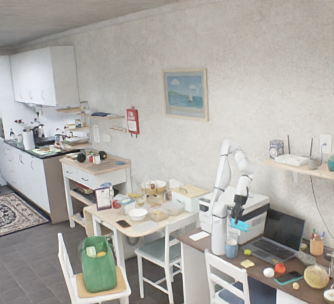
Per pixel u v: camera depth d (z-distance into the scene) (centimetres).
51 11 302.3
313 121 232.6
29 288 341.3
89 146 478.4
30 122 609.1
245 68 266.7
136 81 375.7
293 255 228.2
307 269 198.0
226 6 269.0
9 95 591.9
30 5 265.3
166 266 285.6
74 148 494.0
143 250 306.7
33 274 365.6
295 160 229.1
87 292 251.7
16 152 553.3
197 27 295.8
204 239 260.2
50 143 533.1
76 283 263.5
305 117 236.6
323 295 188.6
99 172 390.7
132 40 368.0
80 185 457.4
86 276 247.6
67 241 434.9
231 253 231.5
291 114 244.3
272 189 268.0
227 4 267.9
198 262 280.7
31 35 491.3
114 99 415.4
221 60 282.9
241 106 276.3
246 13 256.5
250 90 267.0
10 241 440.5
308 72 228.9
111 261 252.0
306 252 232.9
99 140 460.9
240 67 270.0
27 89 541.3
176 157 348.1
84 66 457.0
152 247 311.0
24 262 389.8
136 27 358.9
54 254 405.1
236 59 271.5
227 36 273.8
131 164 412.8
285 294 199.8
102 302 316.7
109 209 322.3
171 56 326.9
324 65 219.7
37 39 549.0
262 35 250.0
